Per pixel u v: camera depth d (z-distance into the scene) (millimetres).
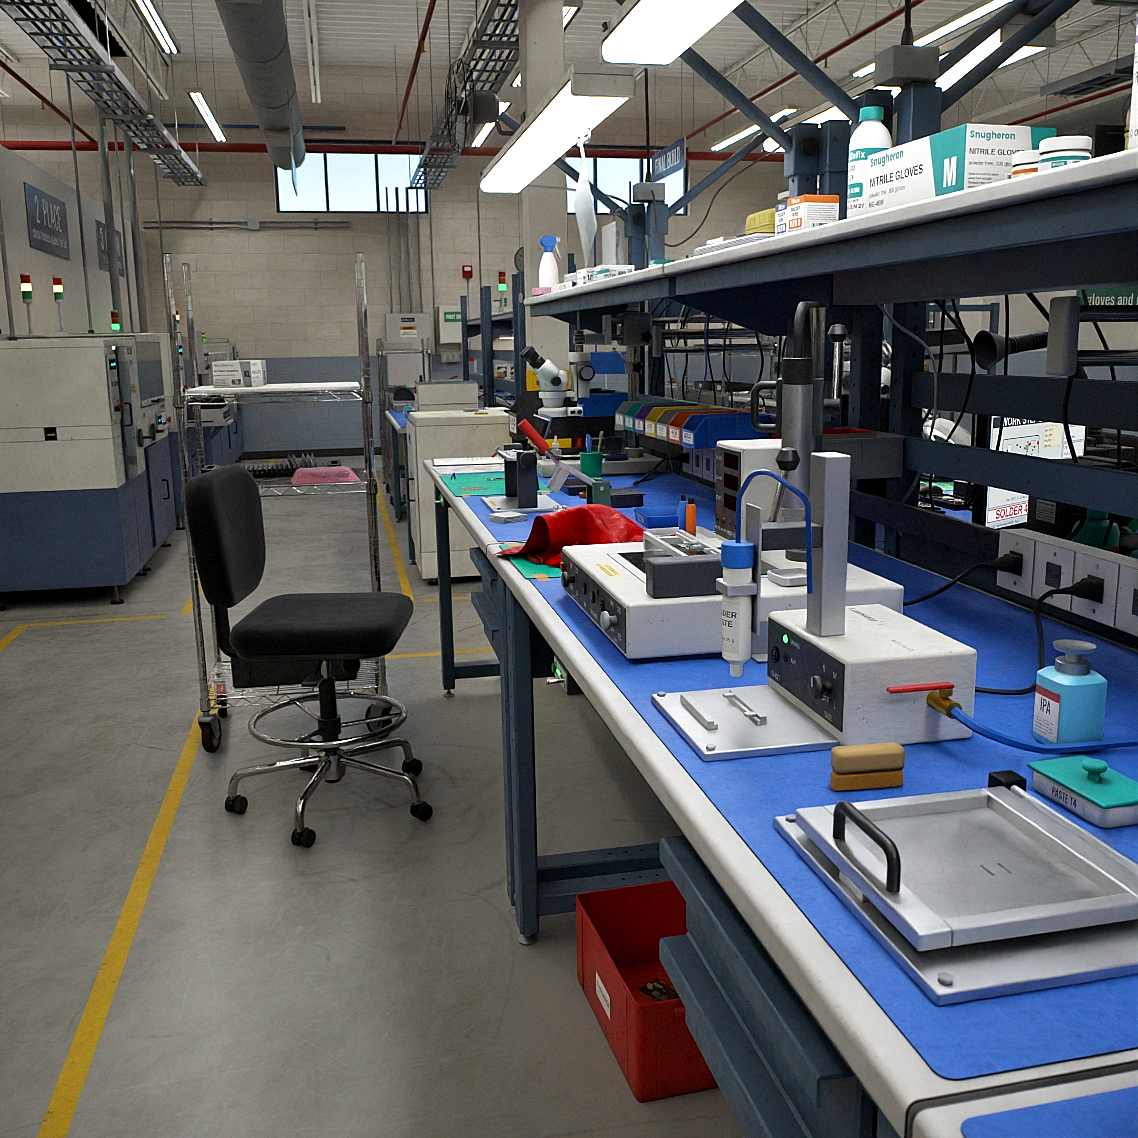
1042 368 8991
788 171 2532
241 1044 2142
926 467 1962
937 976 721
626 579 1594
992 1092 630
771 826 973
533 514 2766
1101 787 978
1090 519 1910
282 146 10229
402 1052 2112
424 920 2601
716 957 1117
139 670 4664
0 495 5622
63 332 7813
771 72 13387
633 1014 1934
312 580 6411
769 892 860
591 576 1647
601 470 3406
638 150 13156
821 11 10757
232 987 2335
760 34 2113
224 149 12175
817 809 930
